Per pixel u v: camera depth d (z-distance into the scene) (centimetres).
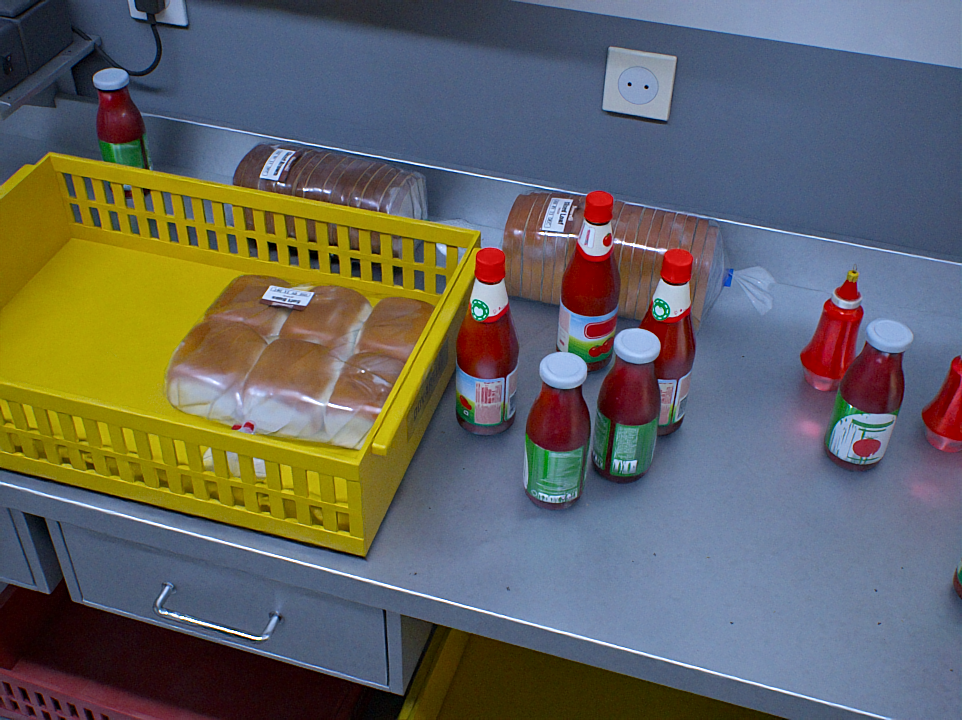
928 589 116.3
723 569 117.7
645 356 115.3
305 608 123.7
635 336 117.5
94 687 185.8
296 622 125.9
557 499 121.1
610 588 115.5
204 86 165.1
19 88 152.6
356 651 125.9
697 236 141.3
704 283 140.2
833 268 150.6
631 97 145.6
